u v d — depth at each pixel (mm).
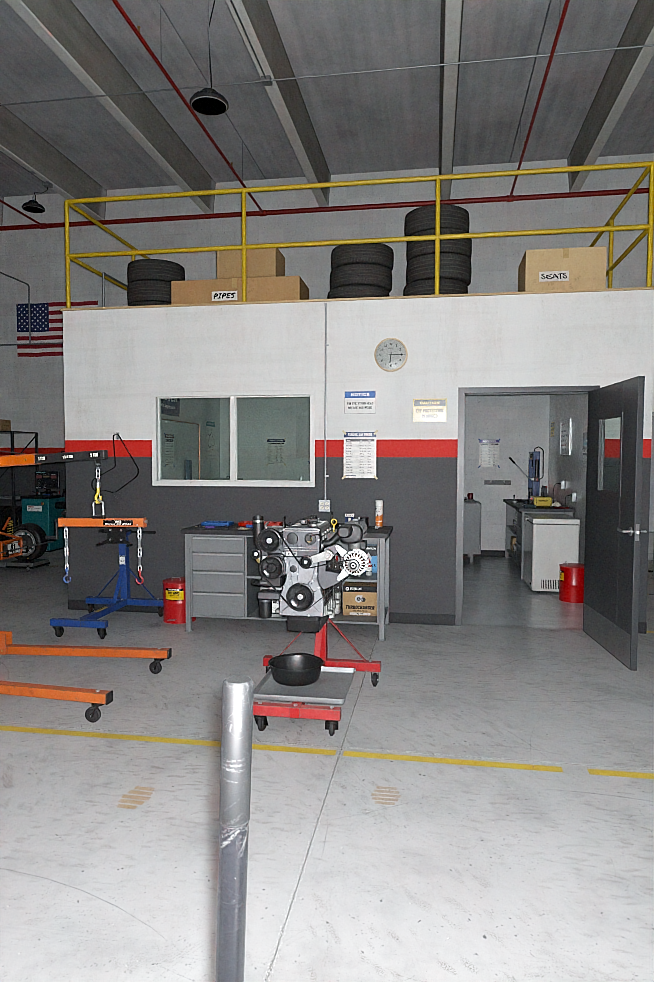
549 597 7236
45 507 10616
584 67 7491
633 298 5624
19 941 2074
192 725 3752
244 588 5684
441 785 3070
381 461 6039
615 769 3232
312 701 3650
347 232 10353
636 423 4636
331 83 7821
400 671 4711
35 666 4806
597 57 7304
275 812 2833
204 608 5753
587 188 9757
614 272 9757
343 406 6068
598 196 9739
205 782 3093
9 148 8506
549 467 9953
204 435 10137
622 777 3151
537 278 6020
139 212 10879
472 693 4273
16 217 11232
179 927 2138
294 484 6174
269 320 6138
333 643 5420
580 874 2415
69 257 6455
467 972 1953
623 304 5639
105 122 8743
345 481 6101
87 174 10339
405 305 5932
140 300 7094
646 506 5693
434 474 5968
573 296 5700
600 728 3723
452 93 7124
